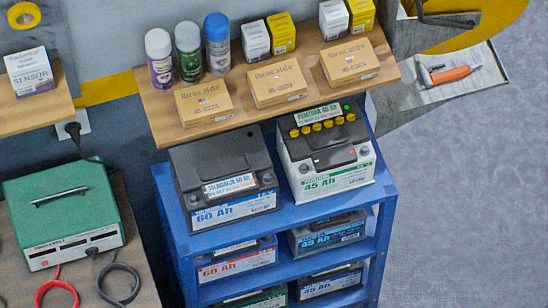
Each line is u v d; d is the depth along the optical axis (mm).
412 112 3993
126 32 3338
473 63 4000
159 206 4058
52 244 3639
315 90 3450
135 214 4212
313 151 3720
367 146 3727
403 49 3595
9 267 3771
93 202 3665
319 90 3450
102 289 3743
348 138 3736
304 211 3838
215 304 4346
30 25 3089
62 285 3730
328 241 4149
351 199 3853
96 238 3688
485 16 3615
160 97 3444
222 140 3735
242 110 3427
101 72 3459
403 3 3612
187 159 3711
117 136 3763
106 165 3886
